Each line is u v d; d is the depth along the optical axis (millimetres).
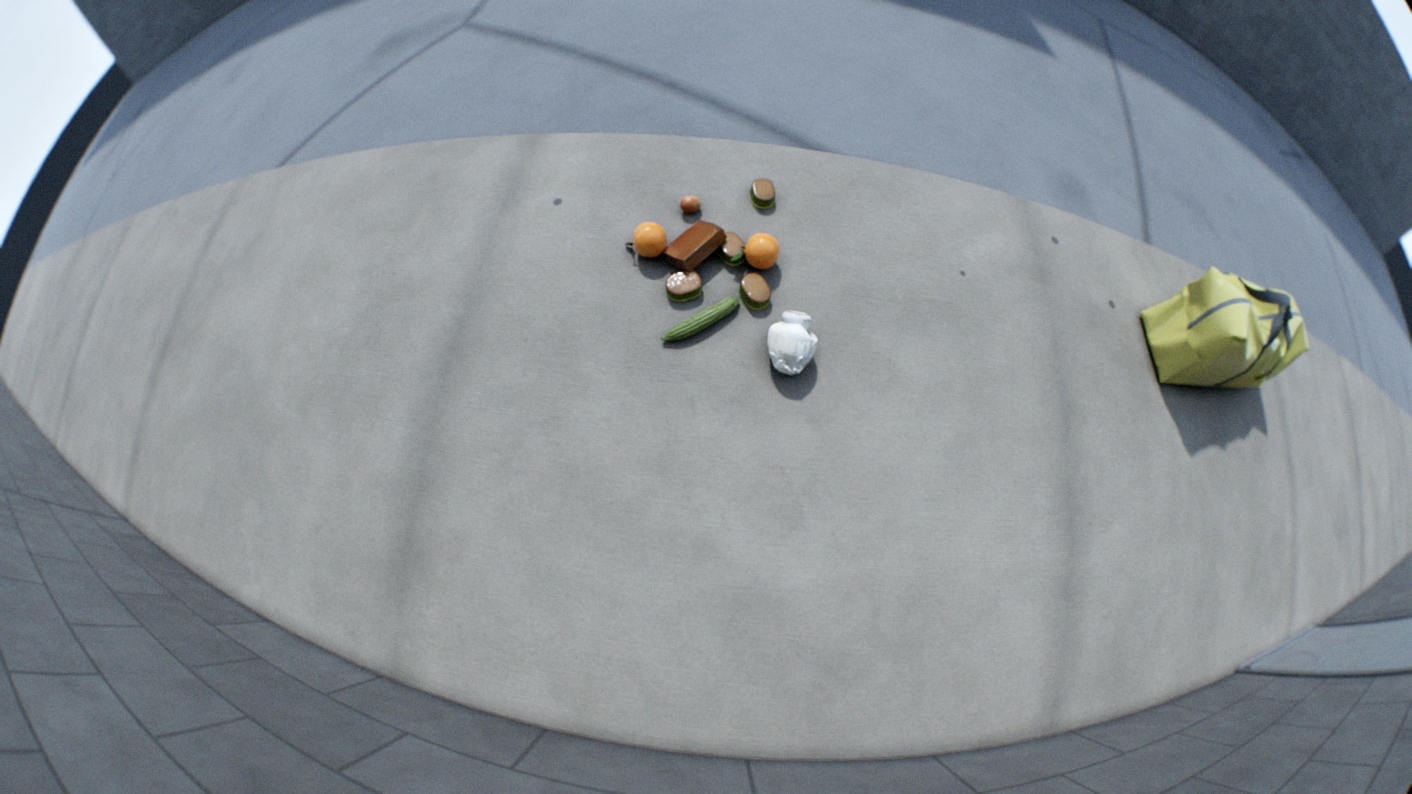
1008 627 820
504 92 1305
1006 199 1163
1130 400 974
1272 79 1643
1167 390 983
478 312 1041
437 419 962
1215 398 975
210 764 250
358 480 917
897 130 1239
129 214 1350
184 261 1160
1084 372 997
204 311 1076
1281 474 883
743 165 1172
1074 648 792
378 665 791
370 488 912
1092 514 887
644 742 767
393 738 549
